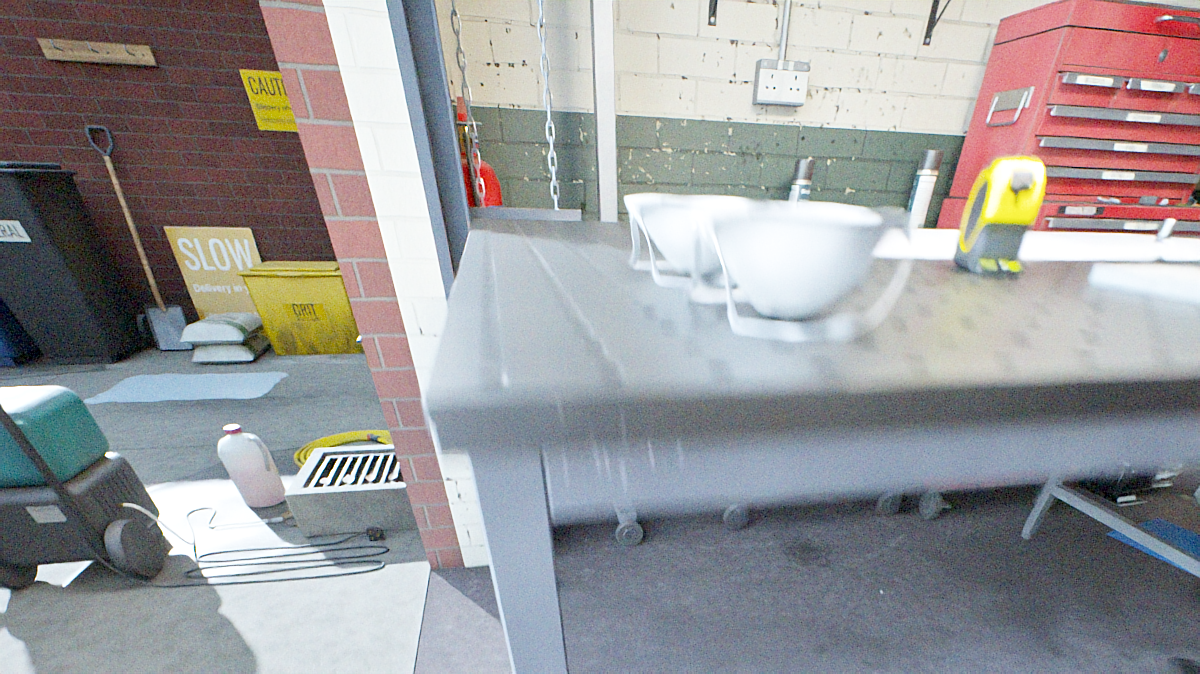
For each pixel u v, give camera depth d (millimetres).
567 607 1657
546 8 1389
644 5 1422
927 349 295
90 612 1574
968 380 253
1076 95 1464
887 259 690
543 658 318
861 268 319
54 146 3356
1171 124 1557
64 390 1543
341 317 3755
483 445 223
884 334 323
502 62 1433
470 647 1503
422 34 1081
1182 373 277
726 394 231
